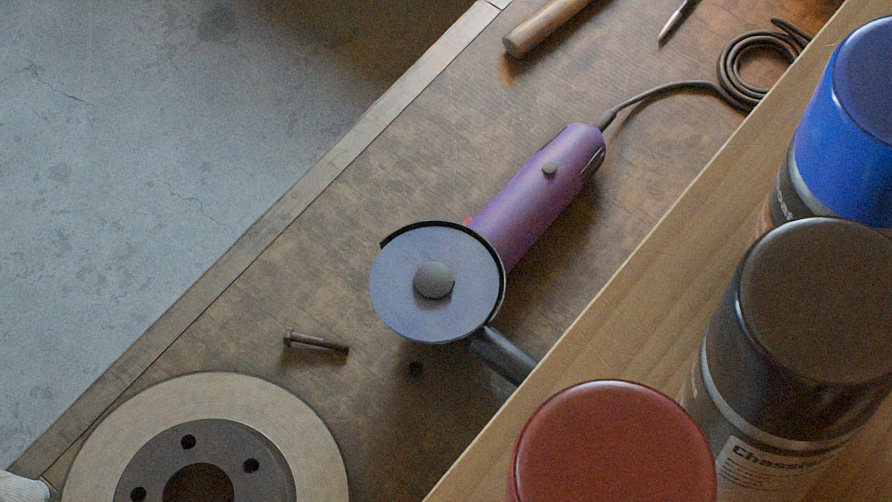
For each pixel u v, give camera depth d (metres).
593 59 1.393
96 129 2.420
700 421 0.454
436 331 1.146
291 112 2.426
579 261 1.276
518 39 1.377
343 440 1.194
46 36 2.527
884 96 0.418
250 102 2.439
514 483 0.362
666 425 0.367
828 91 0.425
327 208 1.313
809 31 1.403
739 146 0.646
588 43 1.403
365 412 1.207
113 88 2.463
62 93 2.461
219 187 2.351
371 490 1.171
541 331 1.241
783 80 0.664
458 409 1.206
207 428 1.161
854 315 0.382
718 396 0.429
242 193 2.344
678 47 1.397
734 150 0.645
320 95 2.443
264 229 1.302
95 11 2.554
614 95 1.370
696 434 0.366
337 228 1.302
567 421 0.368
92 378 2.178
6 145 2.408
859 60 0.425
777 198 0.491
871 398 0.386
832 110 0.424
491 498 0.563
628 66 1.387
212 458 1.147
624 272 0.614
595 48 1.400
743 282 0.389
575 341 0.598
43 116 2.437
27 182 2.368
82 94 2.459
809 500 0.559
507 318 1.249
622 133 1.347
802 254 0.392
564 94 1.372
